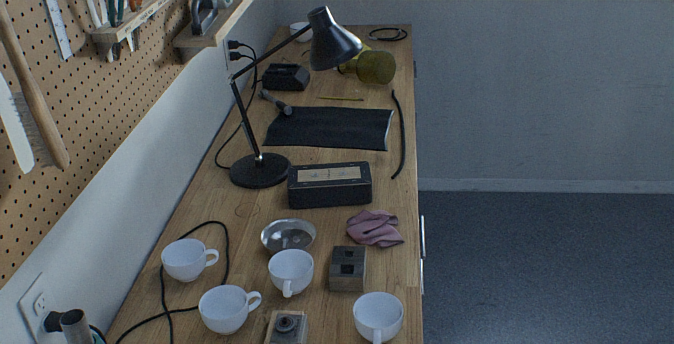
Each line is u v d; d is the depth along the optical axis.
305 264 1.240
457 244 2.743
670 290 2.429
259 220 1.443
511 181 3.061
